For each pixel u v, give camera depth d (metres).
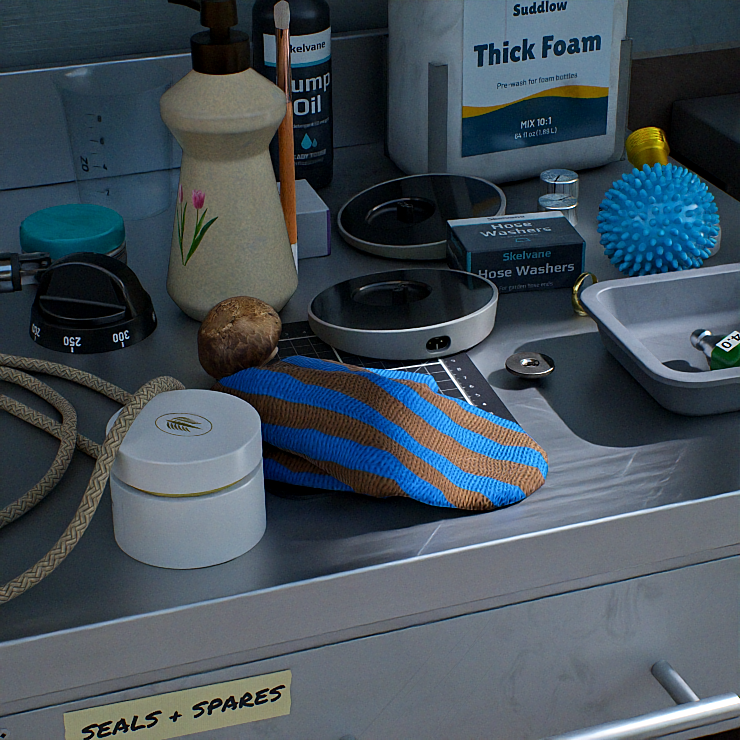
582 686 0.793
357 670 0.742
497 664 0.769
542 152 1.103
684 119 1.252
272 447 0.760
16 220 1.060
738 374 0.796
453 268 0.974
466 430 0.777
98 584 0.697
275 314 0.854
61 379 0.863
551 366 0.854
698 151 1.240
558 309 0.934
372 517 0.742
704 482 0.766
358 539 0.726
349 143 1.178
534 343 0.896
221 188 0.885
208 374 0.867
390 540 0.725
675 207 0.923
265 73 1.066
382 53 1.156
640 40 1.239
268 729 0.739
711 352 0.840
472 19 1.040
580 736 0.752
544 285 0.956
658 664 0.801
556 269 0.953
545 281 0.955
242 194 0.888
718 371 0.799
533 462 0.766
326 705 0.745
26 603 0.685
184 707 0.718
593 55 1.087
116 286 0.894
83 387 0.855
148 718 0.714
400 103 1.100
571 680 0.789
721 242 1.018
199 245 0.897
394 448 0.736
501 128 1.082
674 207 0.924
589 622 0.777
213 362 0.844
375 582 0.710
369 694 0.750
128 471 0.693
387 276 0.947
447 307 0.889
